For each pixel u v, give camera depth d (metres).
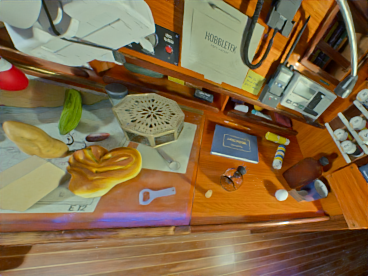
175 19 0.318
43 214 0.246
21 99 0.330
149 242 0.857
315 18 0.352
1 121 0.290
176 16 0.314
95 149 0.307
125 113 0.371
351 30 0.236
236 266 0.993
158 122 0.403
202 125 0.563
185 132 0.506
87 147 0.311
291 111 0.602
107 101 0.434
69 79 0.416
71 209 0.267
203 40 0.337
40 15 0.151
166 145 0.443
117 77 0.507
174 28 0.331
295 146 0.792
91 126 0.371
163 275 0.800
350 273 1.383
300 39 0.388
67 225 0.253
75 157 0.288
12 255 0.604
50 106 0.351
